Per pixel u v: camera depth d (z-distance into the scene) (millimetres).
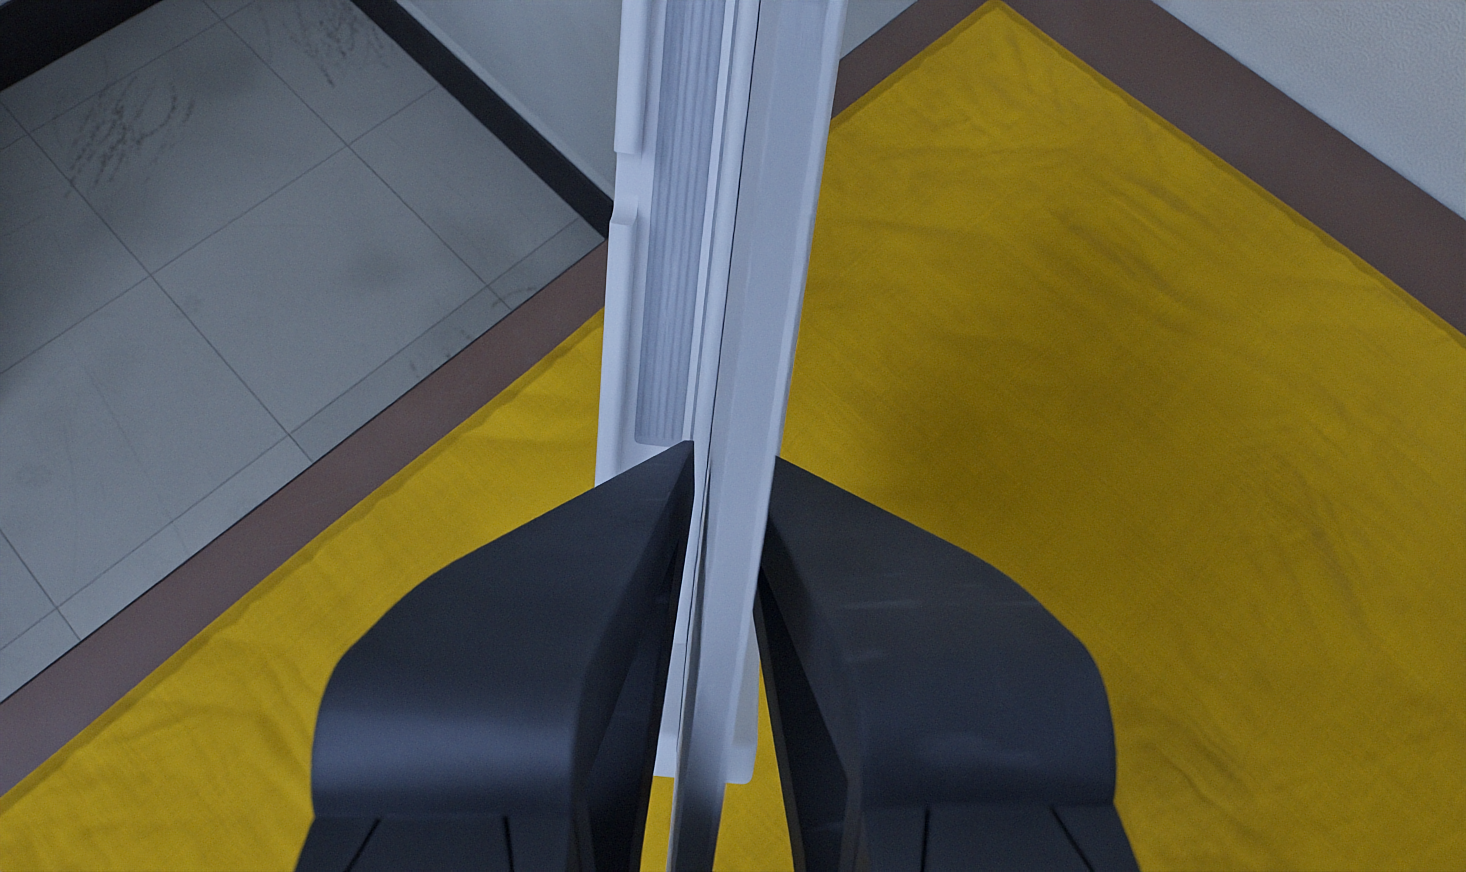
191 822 322
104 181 1295
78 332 1209
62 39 1355
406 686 72
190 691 338
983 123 446
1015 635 77
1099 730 71
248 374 1196
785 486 119
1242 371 402
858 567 93
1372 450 390
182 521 1122
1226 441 389
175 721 334
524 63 1123
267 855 319
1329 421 394
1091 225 427
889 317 405
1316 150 449
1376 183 443
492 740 70
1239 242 426
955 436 386
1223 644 357
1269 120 454
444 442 376
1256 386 399
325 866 68
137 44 1386
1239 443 389
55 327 1211
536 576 91
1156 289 415
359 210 1293
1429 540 376
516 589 88
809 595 87
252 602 350
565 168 1228
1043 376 397
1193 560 369
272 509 365
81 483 1135
